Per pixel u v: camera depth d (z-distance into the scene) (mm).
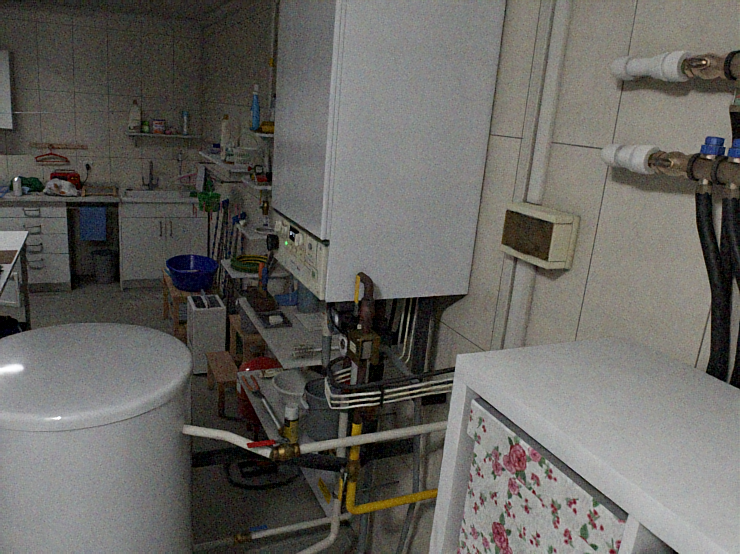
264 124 3172
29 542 1359
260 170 3610
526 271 1485
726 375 1024
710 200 956
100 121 5631
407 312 1868
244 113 4281
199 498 2787
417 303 1842
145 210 5489
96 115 5602
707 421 805
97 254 5817
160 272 5710
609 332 1268
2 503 1337
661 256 1140
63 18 5257
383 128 1491
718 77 1013
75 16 5292
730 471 684
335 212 1503
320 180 1495
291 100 1690
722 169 913
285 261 1844
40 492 1322
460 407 963
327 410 2387
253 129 3317
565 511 752
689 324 1089
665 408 835
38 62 5277
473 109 1581
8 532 1359
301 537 2594
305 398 2652
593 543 709
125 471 1397
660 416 809
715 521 590
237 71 4445
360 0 1374
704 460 704
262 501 2809
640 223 1183
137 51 5588
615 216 1241
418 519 2093
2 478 1316
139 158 5874
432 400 1848
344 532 2650
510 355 983
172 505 1559
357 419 1630
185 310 4823
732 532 574
